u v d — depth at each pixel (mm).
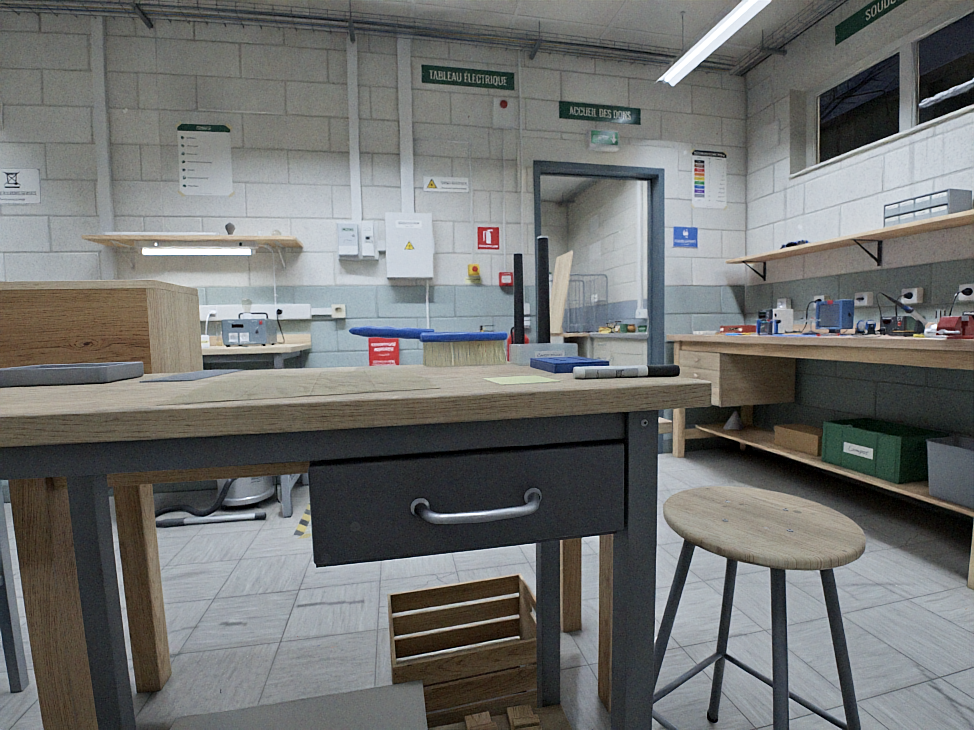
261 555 1962
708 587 1650
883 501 2378
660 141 3250
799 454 2555
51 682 856
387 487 486
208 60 2643
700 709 1113
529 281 3128
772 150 3155
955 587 1570
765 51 2906
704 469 3022
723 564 1808
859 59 2623
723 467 3053
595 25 2851
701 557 1870
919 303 2279
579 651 1339
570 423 531
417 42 2873
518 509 474
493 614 1360
